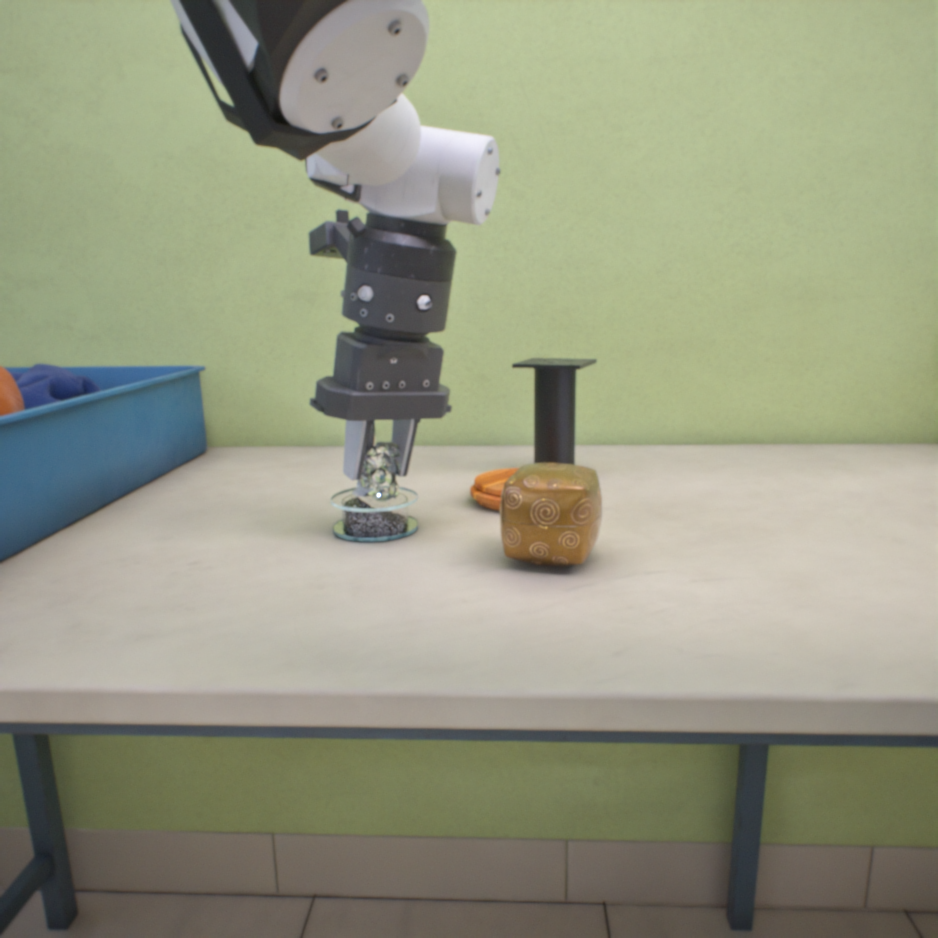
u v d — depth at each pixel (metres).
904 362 1.040
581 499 0.563
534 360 0.890
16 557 0.640
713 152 0.987
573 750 1.210
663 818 1.233
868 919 1.229
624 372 1.061
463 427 1.091
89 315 1.077
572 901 1.273
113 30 0.985
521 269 1.034
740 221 1.005
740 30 0.951
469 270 1.037
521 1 0.954
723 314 1.035
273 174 1.019
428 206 0.562
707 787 1.215
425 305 0.587
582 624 0.497
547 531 0.569
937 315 1.023
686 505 0.764
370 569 0.601
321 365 1.079
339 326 1.064
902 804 1.206
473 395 1.079
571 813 1.238
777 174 0.989
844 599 0.531
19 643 0.482
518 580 0.574
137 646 0.475
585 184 1.003
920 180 0.983
